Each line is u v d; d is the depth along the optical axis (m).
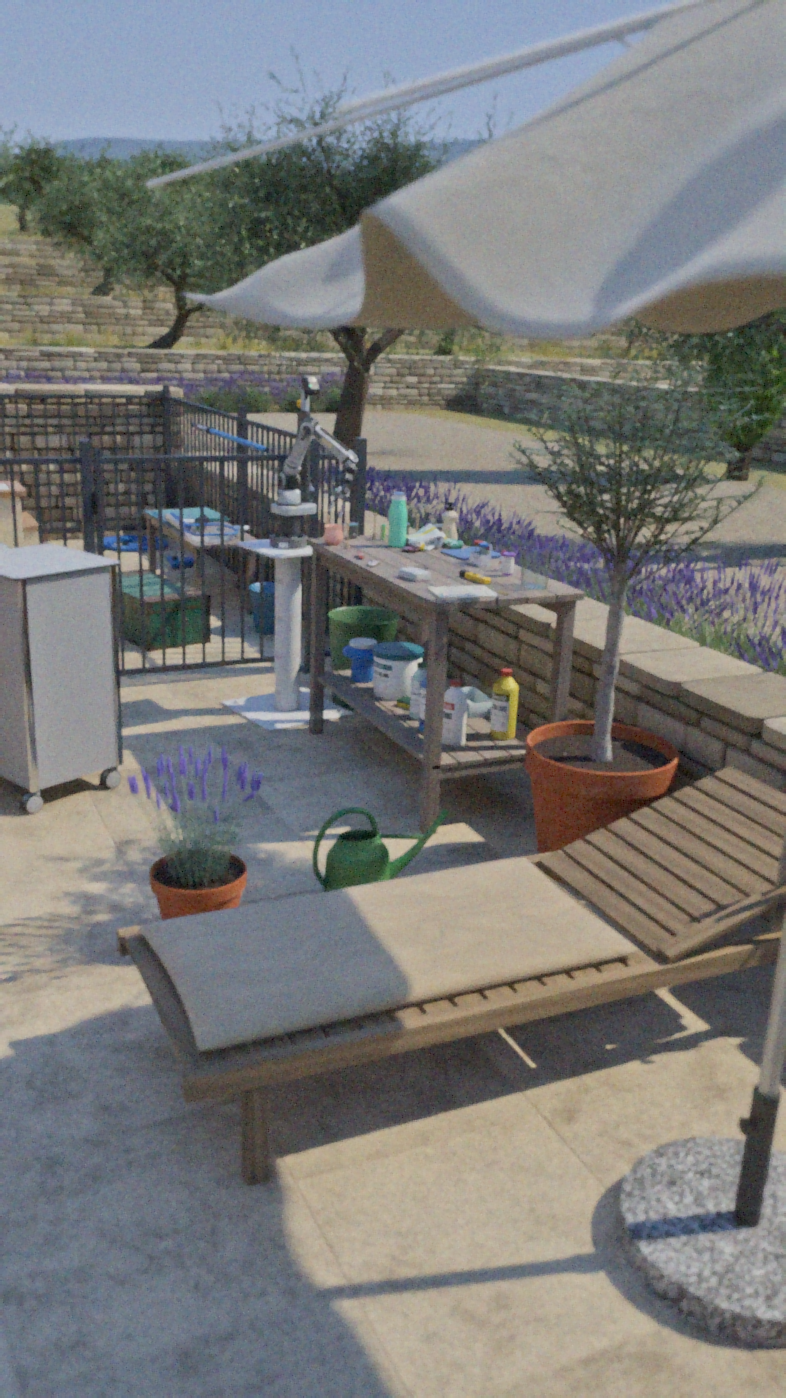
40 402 8.751
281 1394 2.004
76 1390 1.996
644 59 1.540
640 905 3.042
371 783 4.624
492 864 3.202
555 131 1.476
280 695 5.358
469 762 4.158
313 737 5.099
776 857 3.092
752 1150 2.274
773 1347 2.134
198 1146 2.588
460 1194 2.476
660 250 1.254
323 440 4.901
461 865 3.962
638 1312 2.198
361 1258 2.299
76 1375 2.024
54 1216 2.374
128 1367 2.043
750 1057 2.980
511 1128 2.685
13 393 8.667
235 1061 2.394
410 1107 2.742
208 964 2.656
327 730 5.191
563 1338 2.136
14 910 3.557
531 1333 2.144
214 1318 2.149
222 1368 2.048
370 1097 2.772
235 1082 2.381
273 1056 2.415
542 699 4.777
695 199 1.270
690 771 3.955
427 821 4.159
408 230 1.418
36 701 4.119
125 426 9.055
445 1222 2.398
